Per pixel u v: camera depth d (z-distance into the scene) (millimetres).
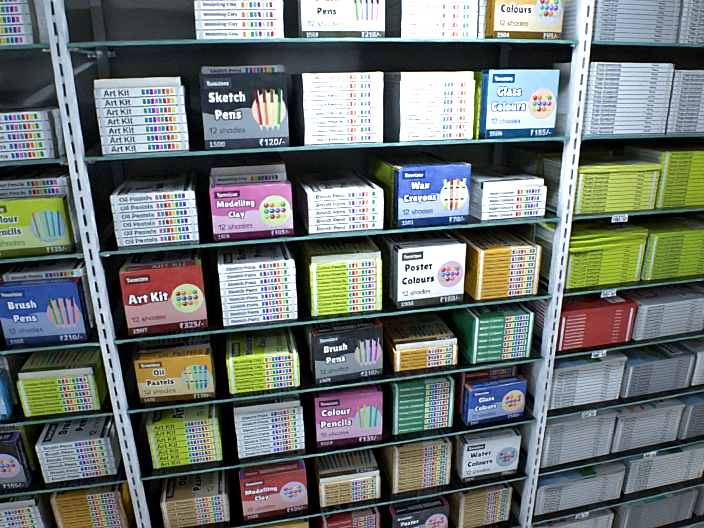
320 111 1251
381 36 1224
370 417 1541
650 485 1920
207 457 1485
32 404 1322
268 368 1427
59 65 1083
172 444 1450
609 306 1604
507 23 1268
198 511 1534
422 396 1572
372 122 1284
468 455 1670
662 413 1806
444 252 1429
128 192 1253
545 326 1565
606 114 1406
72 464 1403
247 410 1471
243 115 1214
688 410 1824
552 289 1514
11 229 1184
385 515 1797
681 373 1764
